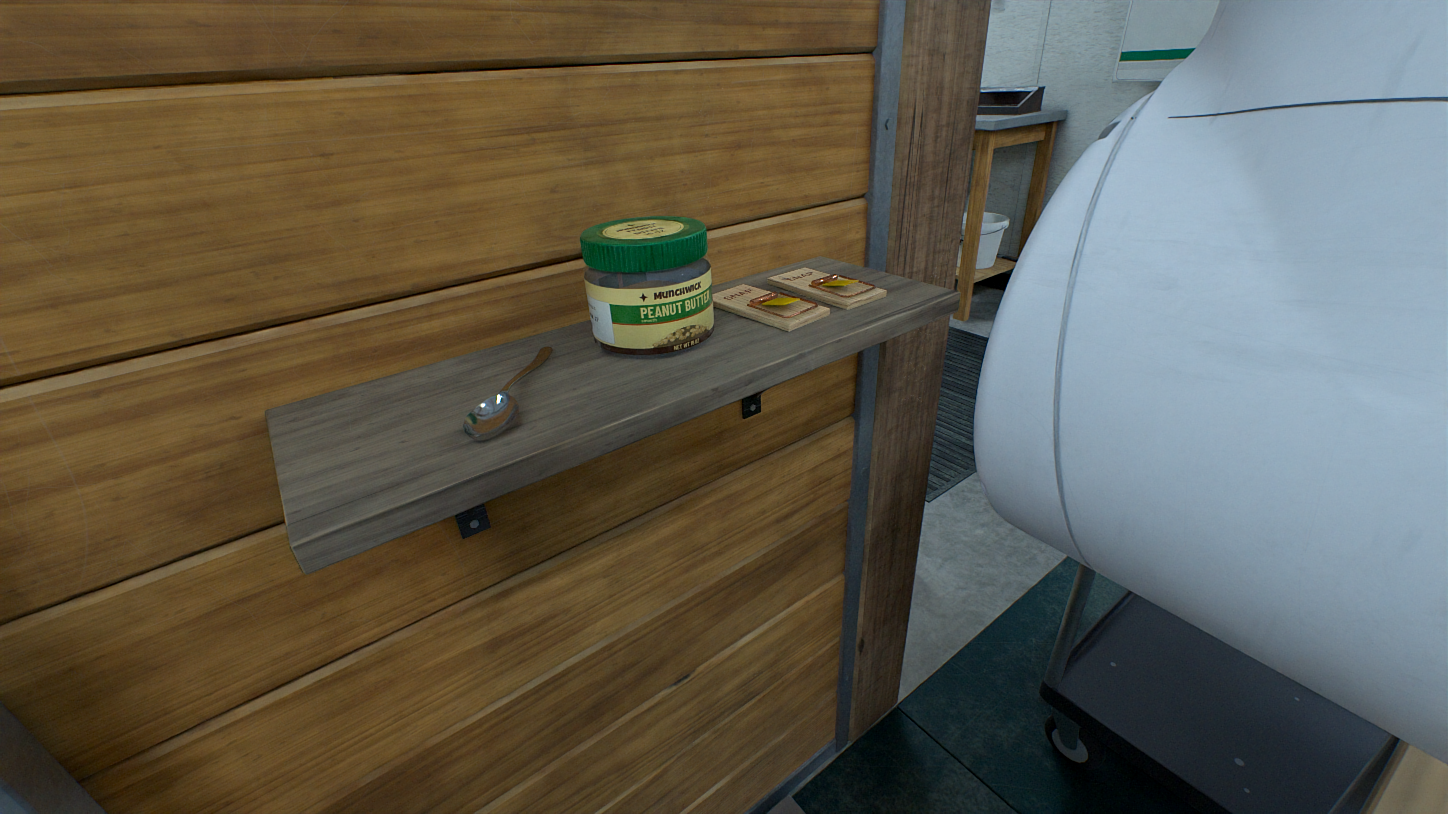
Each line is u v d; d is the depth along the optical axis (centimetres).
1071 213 16.0
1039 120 267.1
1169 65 233.7
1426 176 10.7
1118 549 16.7
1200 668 107.1
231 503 40.2
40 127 29.5
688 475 65.0
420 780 58.0
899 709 120.1
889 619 104.5
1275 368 12.5
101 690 39.6
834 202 64.9
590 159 46.6
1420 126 10.8
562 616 61.3
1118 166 15.7
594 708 69.3
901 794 105.7
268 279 37.3
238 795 47.6
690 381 39.9
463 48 38.9
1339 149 11.8
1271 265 12.7
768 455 72.4
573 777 71.2
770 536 77.4
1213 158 14.2
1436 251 10.6
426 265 42.3
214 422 38.1
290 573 44.2
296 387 40.1
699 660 78.0
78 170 30.8
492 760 62.7
